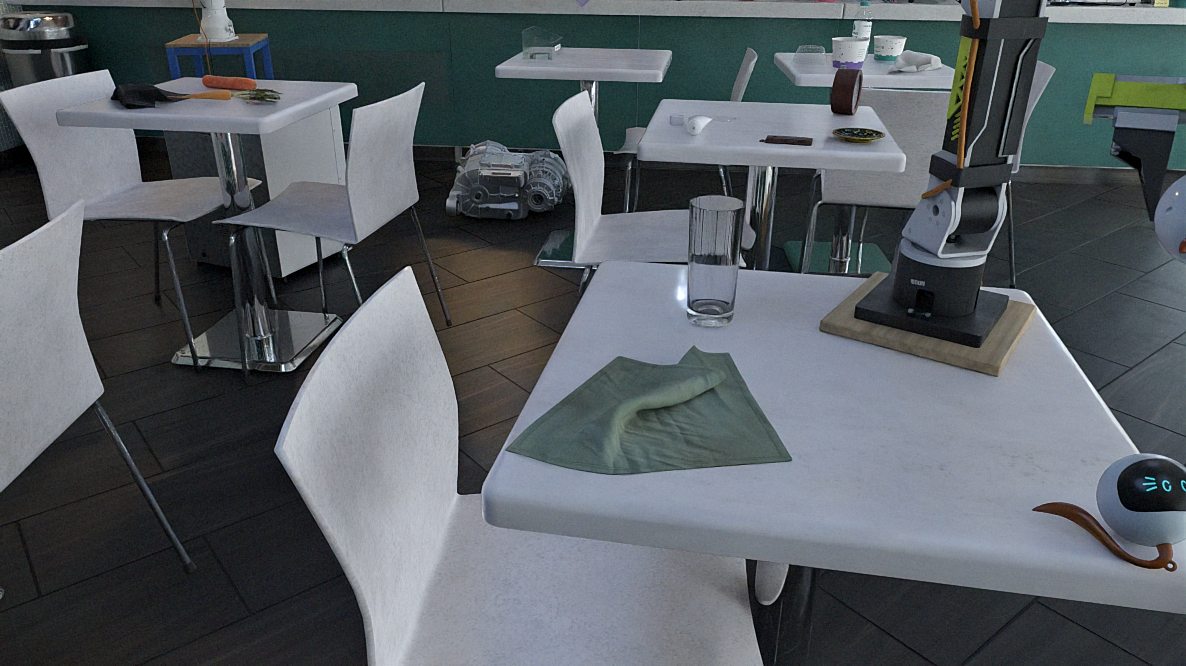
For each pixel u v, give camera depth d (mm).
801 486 726
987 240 961
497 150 4035
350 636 1594
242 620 1631
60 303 1389
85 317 2888
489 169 3791
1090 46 4228
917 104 2450
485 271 3303
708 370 881
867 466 754
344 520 823
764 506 700
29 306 1280
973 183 904
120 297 3045
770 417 829
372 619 838
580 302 1089
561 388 879
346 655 1552
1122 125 618
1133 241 3683
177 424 2270
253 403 2373
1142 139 613
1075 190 4412
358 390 951
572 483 728
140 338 2743
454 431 1204
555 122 2000
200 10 4620
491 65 4577
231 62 4721
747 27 4361
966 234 995
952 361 928
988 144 898
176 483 2029
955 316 977
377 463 953
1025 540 664
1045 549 655
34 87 2426
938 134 2501
